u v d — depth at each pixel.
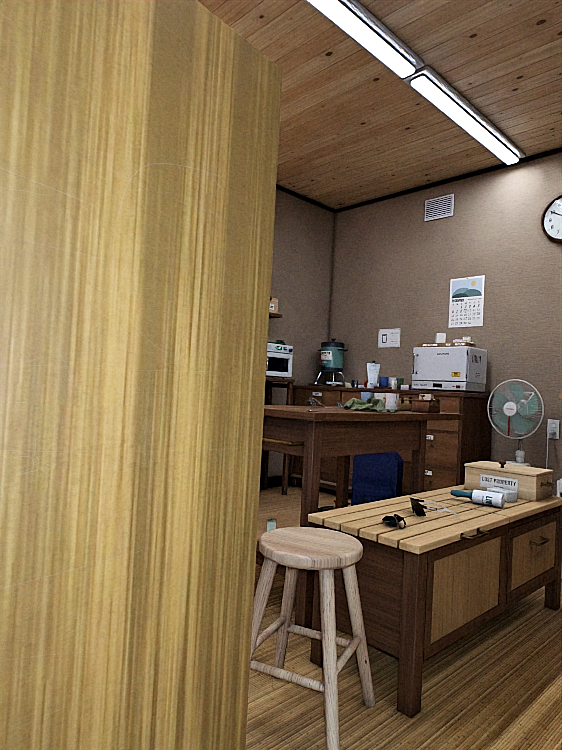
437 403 2.335
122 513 0.498
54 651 0.449
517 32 2.311
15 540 0.421
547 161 3.390
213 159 0.580
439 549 1.366
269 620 1.788
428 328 3.943
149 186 0.514
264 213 0.648
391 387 3.751
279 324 4.233
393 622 1.349
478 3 2.154
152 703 0.531
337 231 4.662
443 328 3.853
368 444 1.957
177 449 0.549
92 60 0.464
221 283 0.593
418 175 3.865
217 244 0.587
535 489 1.948
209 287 0.579
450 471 3.278
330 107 3.003
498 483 2.043
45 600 0.441
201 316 0.571
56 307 0.443
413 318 4.043
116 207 0.486
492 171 3.654
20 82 0.416
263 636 1.291
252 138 0.628
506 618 1.911
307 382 4.477
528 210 3.459
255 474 0.646
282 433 1.852
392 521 1.467
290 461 4.346
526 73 2.596
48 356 0.439
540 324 3.360
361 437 1.926
